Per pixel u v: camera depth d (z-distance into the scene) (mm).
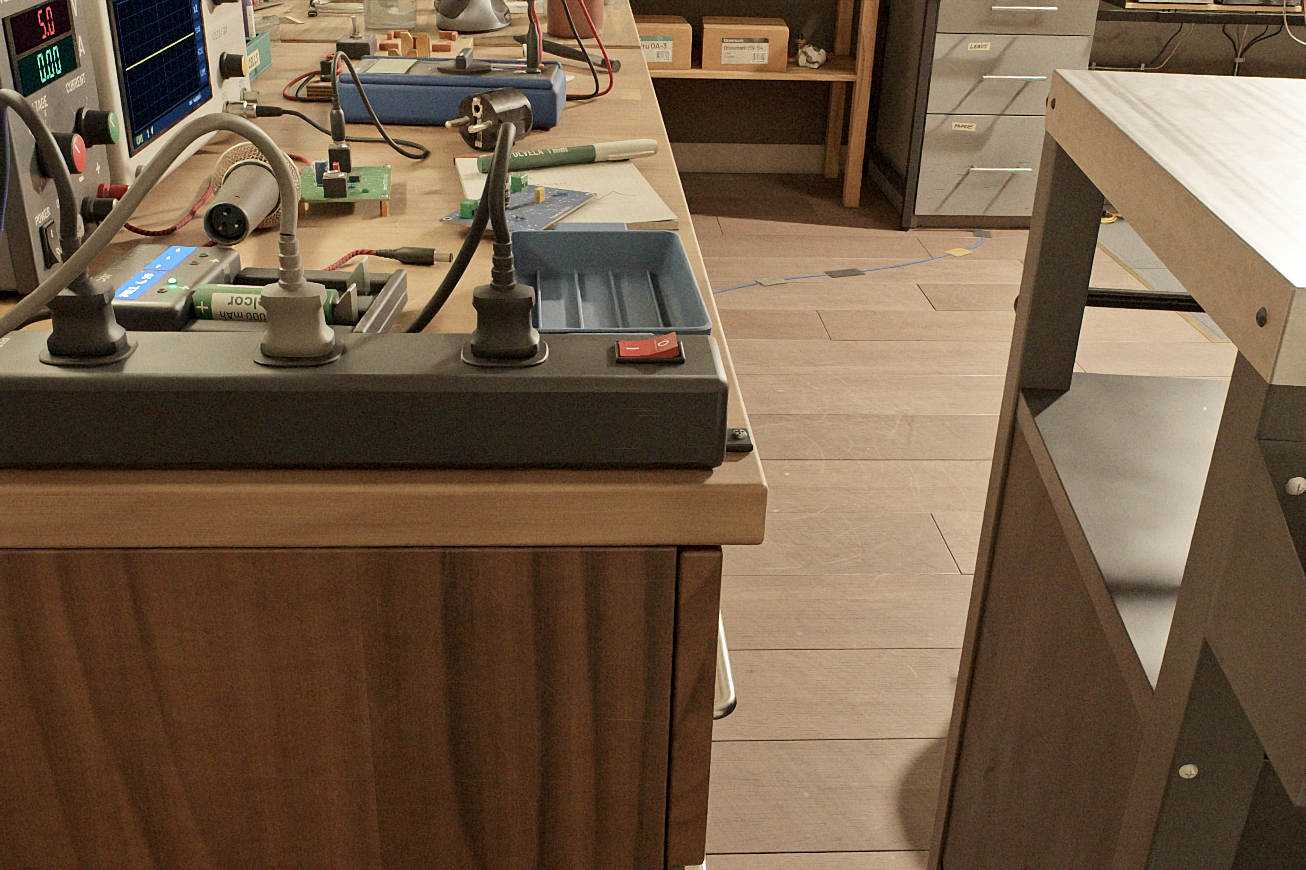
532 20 1032
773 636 1803
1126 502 804
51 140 466
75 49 696
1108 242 3529
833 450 2333
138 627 514
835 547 2026
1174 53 4017
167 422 487
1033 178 3541
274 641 520
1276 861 613
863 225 3611
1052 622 830
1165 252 638
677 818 575
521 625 523
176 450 492
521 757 553
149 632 515
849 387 2591
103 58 739
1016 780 901
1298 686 464
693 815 574
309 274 649
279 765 548
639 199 839
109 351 492
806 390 2571
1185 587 586
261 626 517
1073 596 784
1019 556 933
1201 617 564
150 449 491
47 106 660
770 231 3535
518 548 508
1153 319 2992
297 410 488
